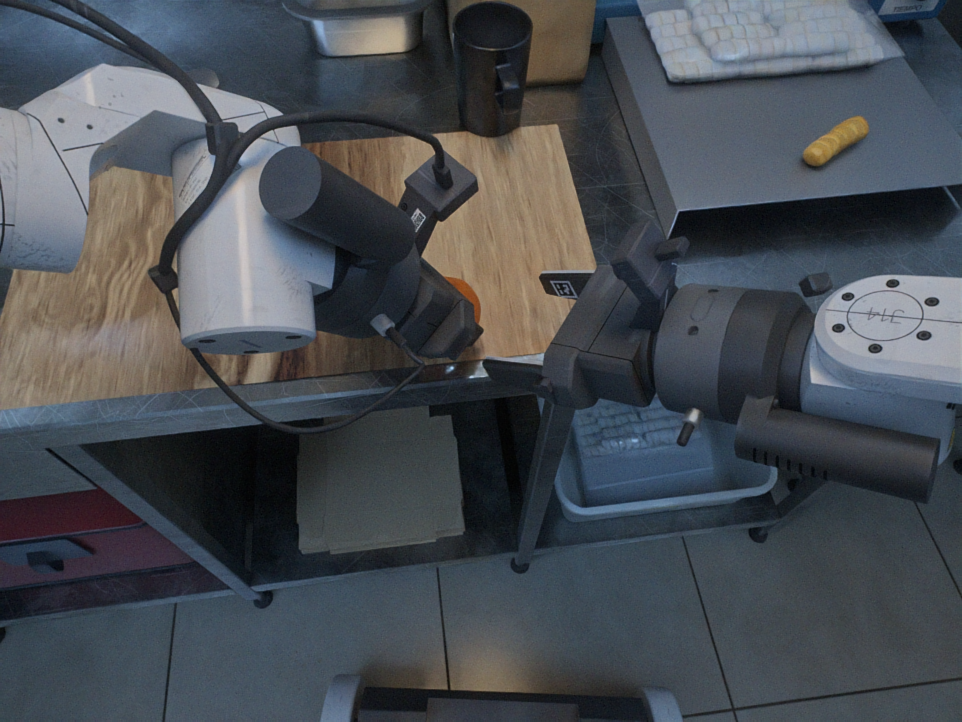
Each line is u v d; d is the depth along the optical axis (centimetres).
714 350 40.7
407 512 125.6
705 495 119.1
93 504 104.1
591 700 110.9
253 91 78.6
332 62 81.5
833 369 36.1
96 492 105.1
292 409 59.4
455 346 51.0
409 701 109.2
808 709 127.5
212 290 31.8
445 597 136.6
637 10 79.5
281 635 132.6
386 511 125.7
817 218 69.6
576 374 46.7
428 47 83.3
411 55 82.5
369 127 75.8
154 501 85.6
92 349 60.1
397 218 37.0
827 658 132.0
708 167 67.1
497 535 128.1
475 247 66.8
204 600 135.8
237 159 31.8
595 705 109.8
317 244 35.9
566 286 54.9
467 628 133.7
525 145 74.4
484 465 135.3
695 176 66.4
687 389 42.4
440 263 65.7
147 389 58.1
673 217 65.3
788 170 67.0
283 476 133.5
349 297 39.2
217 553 107.1
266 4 87.3
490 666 130.2
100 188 70.1
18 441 57.8
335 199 31.4
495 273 65.2
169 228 67.5
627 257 39.4
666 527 129.3
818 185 66.0
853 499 148.6
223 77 79.8
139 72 30.3
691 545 142.8
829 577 139.9
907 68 75.3
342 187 31.9
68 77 79.2
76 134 27.9
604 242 67.6
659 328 43.0
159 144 33.3
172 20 85.2
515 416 141.0
